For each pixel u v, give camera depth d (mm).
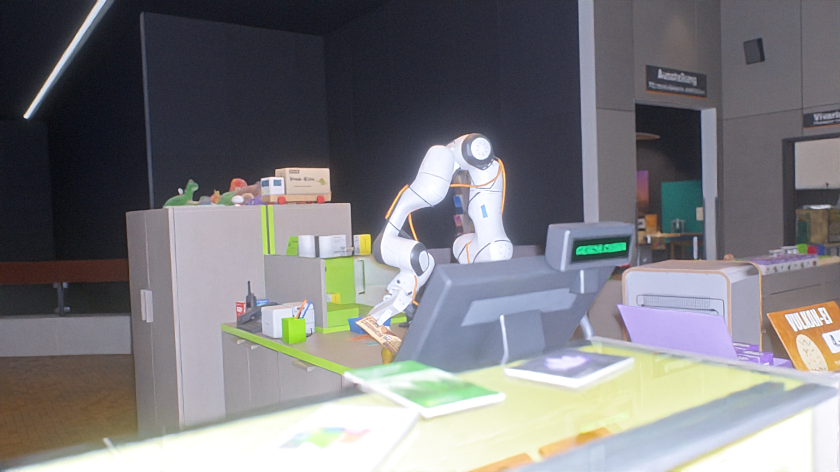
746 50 7719
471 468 847
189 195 5049
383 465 811
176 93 10192
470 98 8485
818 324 1471
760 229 7945
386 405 813
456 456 863
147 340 3369
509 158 7955
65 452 4183
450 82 8801
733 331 3186
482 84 8281
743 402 732
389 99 10028
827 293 5277
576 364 851
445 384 780
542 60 7433
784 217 7697
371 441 577
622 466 549
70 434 4540
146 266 3301
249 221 3124
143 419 3543
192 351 2976
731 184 8210
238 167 10777
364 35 10518
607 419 1013
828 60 7236
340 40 11157
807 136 7444
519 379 944
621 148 7109
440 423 862
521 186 7814
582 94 6994
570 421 988
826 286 5265
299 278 2831
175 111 10186
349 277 3398
